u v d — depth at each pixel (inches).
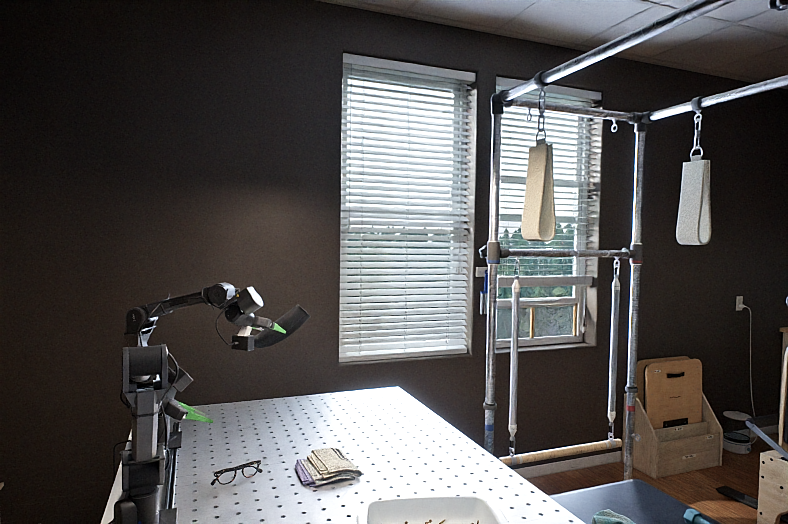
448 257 128.01
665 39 128.58
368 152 118.84
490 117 127.13
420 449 66.16
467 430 128.75
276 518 49.27
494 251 71.29
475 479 58.06
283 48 108.24
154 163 100.31
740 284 162.78
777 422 115.41
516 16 116.51
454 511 49.15
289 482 56.60
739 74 153.72
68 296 96.04
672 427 143.07
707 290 157.51
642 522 67.60
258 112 106.98
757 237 164.69
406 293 123.52
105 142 97.11
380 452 65.01
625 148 143.22
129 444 66.48
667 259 150.88
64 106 94.45
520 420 134.46
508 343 138.10
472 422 129.17
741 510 120.91
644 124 80.10
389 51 116.81
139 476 44.17
